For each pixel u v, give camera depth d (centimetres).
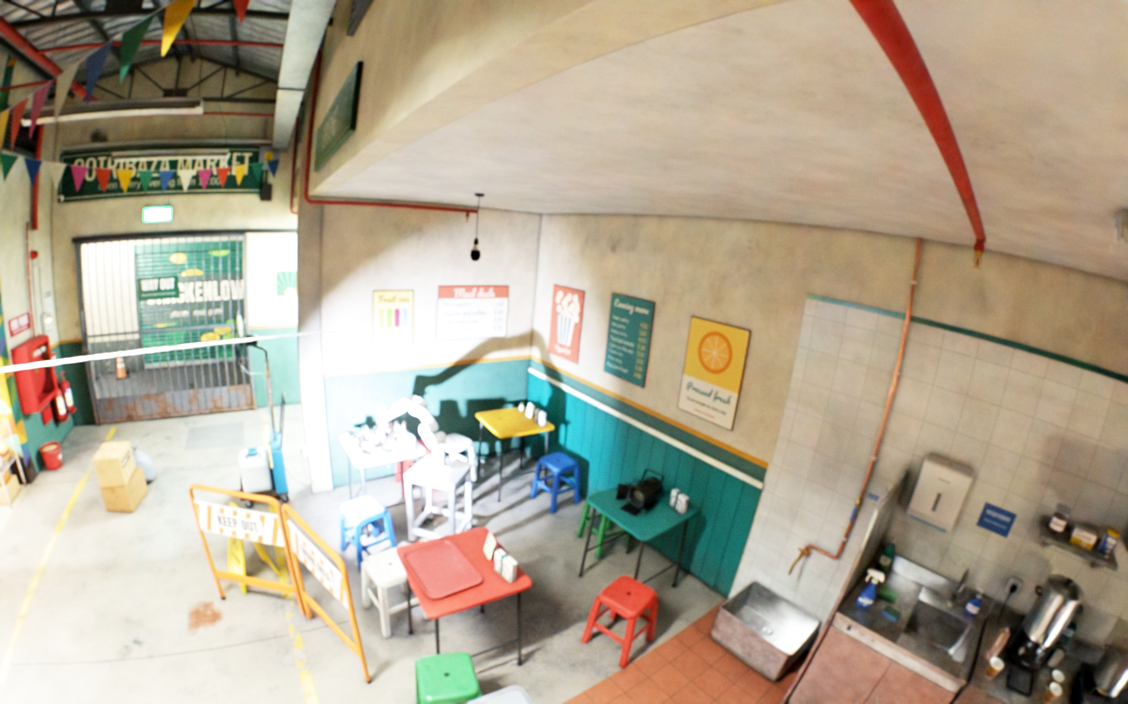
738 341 296.1
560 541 375.5
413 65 100.1
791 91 62.5
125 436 413.4
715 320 312.0
